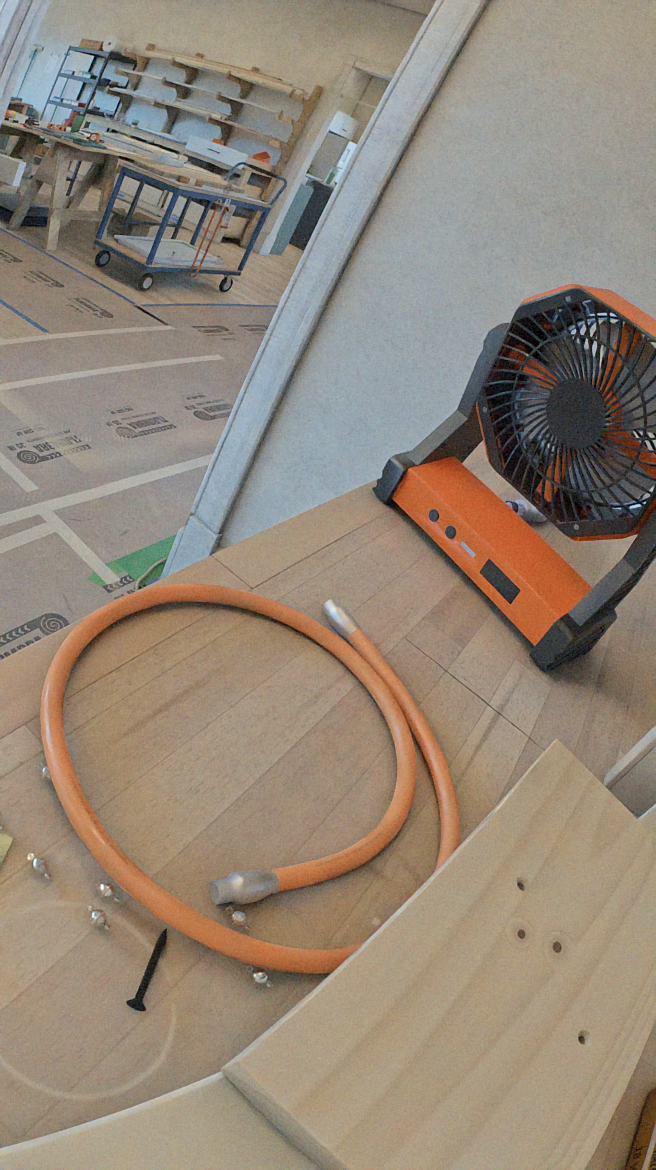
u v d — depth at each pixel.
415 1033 0.214
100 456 2.238
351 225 1.266
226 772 0.344
